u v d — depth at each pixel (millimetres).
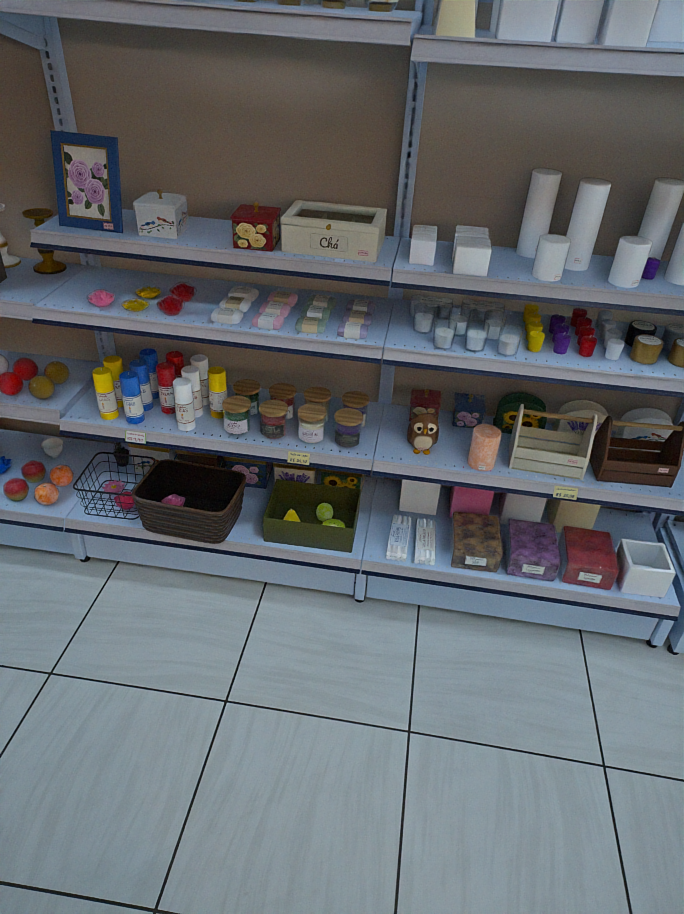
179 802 1624
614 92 1621
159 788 1649
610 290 1579
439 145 1741
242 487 2041
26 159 1926
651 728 1846
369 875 1515
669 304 1574
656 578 1894
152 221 1713
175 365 2014
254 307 1841
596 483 1853
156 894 1468
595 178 1620
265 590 2175
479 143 1724
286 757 1725
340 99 1715
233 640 2010
